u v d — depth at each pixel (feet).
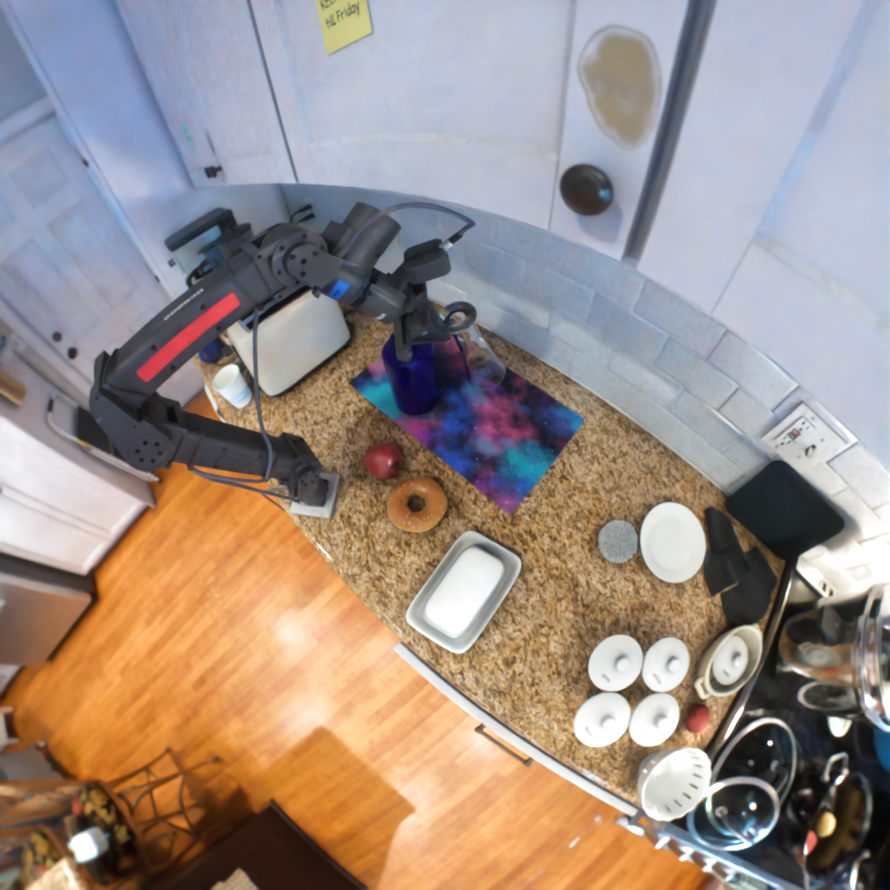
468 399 2.247
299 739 3.139
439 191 0.742
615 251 0.564
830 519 1.116
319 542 1.797
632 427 2.110
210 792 2.395
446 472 2.000
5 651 1.894
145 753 2.508
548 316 2.091
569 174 0.434
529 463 1.994
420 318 1.243
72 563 3.495
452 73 0.429
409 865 2.068
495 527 1.819
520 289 2.091
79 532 3.499
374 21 0.360
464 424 2.152
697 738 1.037
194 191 2.243
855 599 0.791
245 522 4.910
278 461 1.405
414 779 2.894
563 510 1.847
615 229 0.524
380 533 1.823
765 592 1.399
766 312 0.393
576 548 1.729
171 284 2.757
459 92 0.467
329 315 2.229
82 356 3.595
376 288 1.118
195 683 3.402
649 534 1.702
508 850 2.185
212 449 1.069
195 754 2.723
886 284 0.187
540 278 1.896
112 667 3.238
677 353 1.533
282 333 1.998
